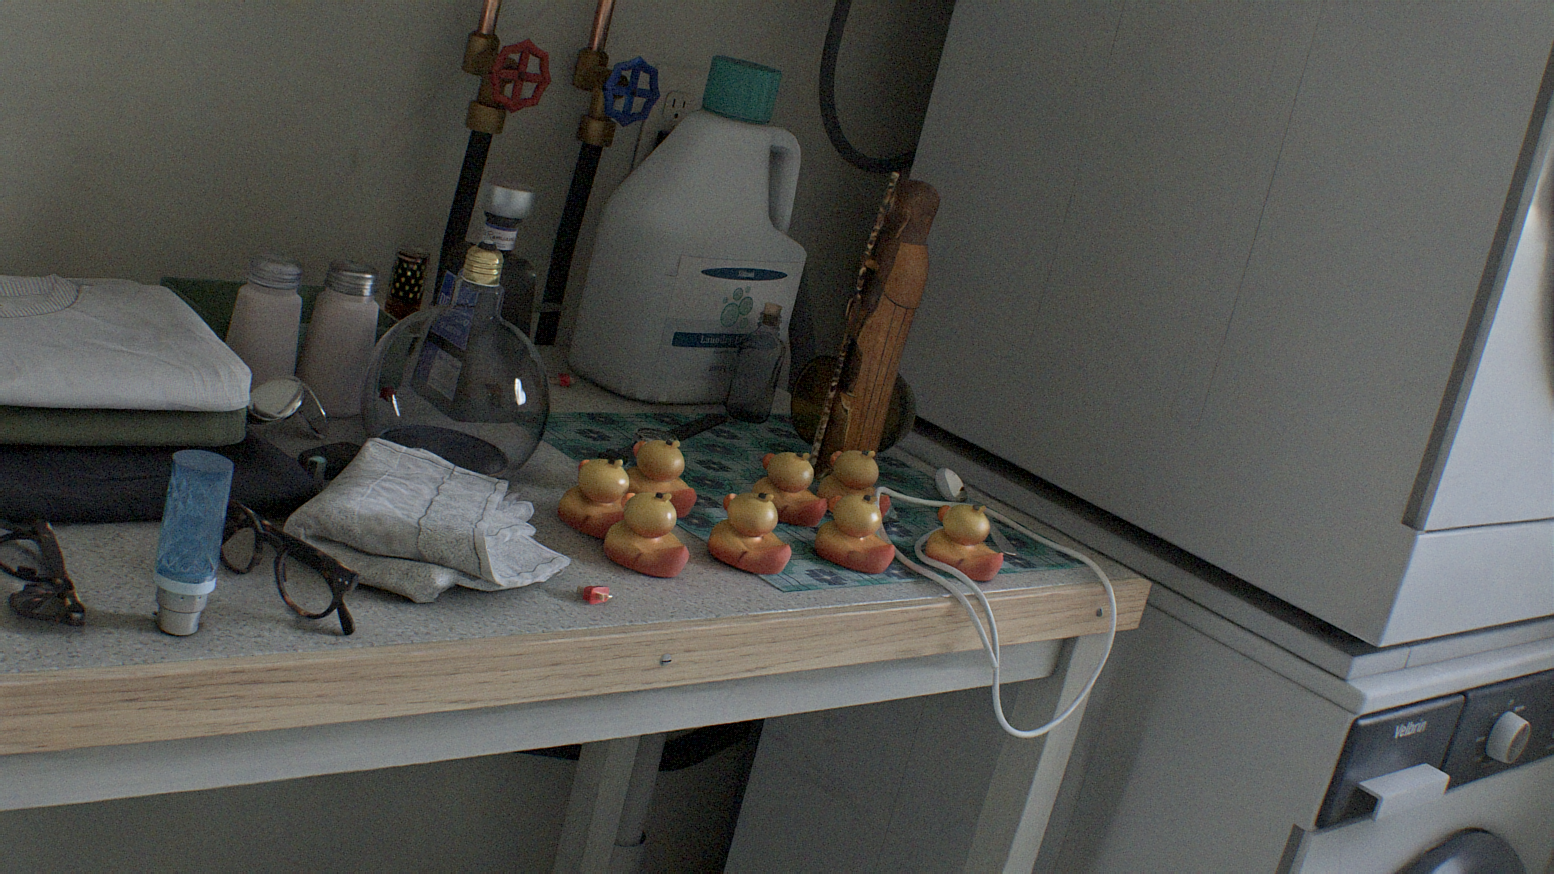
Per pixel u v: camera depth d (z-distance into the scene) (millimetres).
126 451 1184
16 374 1093
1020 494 1795
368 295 1382
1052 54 1766
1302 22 1573
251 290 1345
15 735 895
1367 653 1560
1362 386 1534
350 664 1017
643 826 2085
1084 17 1739
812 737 1988
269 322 1342
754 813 2051
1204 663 1643
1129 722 1699
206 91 1526
